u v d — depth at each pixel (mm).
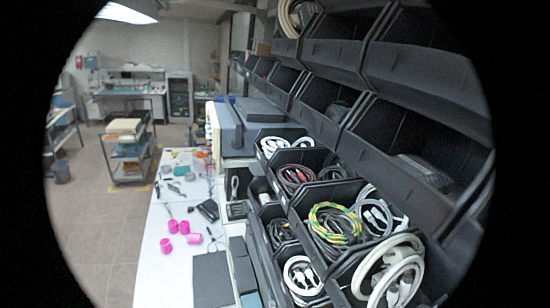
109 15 472
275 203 624
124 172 2689
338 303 260
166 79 4325
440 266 282
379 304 291
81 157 3095
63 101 3632
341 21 312
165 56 4466
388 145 281
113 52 4026
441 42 214
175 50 4472
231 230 823
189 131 3136
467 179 250
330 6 280
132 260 1803
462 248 120
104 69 3948
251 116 720
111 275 1620
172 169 2022
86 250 1754
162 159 2154
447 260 272
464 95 116
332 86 373
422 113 176
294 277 471
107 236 1963
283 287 454
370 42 190
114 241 1933
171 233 1349
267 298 531
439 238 156
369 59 196
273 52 446
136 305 915
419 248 297
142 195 2602
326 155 566
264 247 608
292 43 355
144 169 2833
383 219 378
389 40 193
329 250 318
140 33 4030
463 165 255
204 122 2801
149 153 3055
